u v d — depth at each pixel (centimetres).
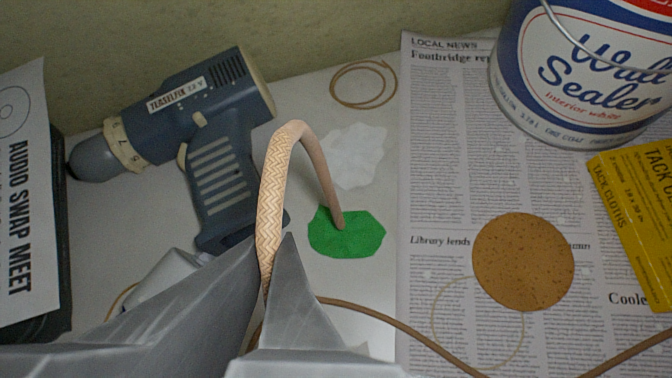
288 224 36.0
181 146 35.5
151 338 7.3
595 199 34.4
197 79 34.8
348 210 36.0
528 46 30.4
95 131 41.5
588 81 28.1
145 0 32.1
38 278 26.3
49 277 26.3
